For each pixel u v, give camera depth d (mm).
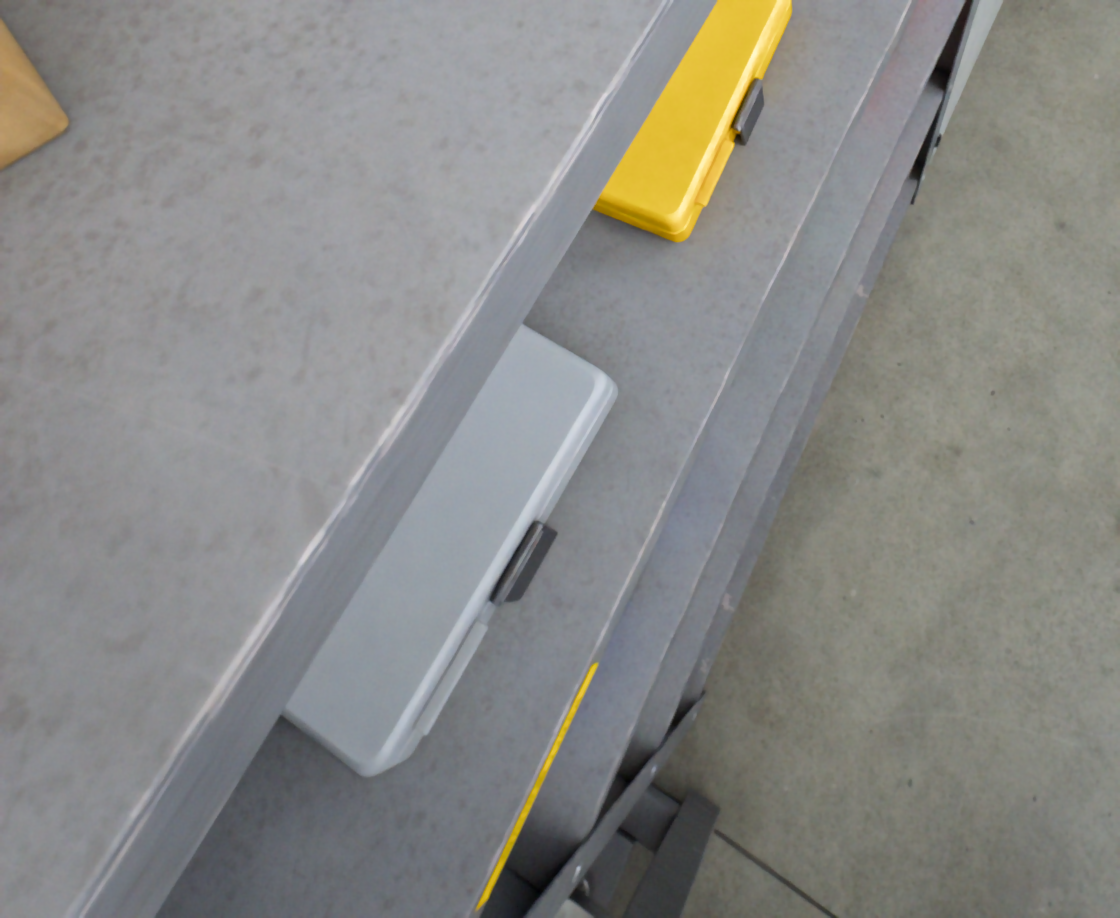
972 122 1873
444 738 448
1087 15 1975
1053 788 1397
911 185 1691
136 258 192
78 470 175
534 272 206
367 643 432
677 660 1054
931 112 1343
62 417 179
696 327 525
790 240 546
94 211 198
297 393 178
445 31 214
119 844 151
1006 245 1754
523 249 196
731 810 1401
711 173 537
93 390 181
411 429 182
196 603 164
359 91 208
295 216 195
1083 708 1436
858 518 1556
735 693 1460
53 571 168
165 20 218
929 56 981
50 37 218
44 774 155
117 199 199
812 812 1395
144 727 157
